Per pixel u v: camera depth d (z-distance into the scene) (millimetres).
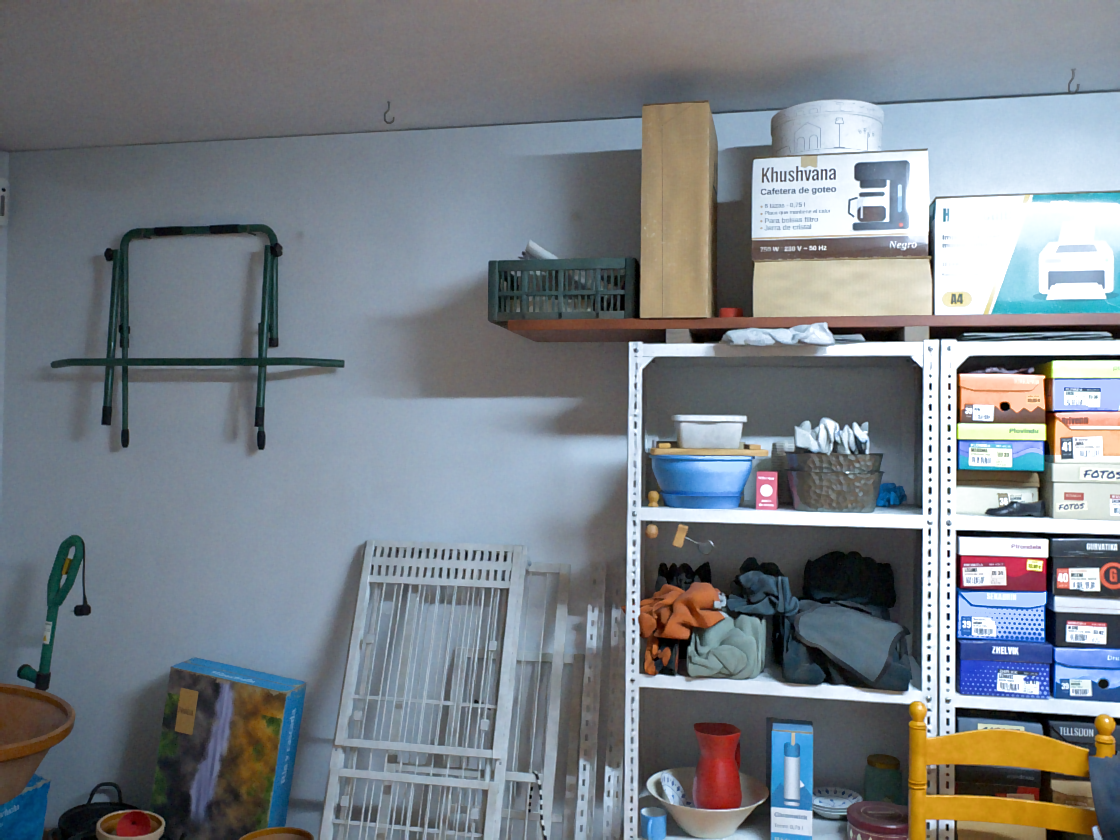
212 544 3208
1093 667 2296
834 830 2564
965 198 2402
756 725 2844
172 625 3232
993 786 2348
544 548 2982
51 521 3332
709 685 2470
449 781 2732
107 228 3311
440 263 3068
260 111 2943
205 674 3029
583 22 2277
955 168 2764
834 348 2424
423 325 3075
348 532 3113
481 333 3036
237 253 3211
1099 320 2334
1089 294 2343
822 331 2372
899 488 2641
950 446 2482
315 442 3142
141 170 3289
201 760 3028
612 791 2784
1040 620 2332
